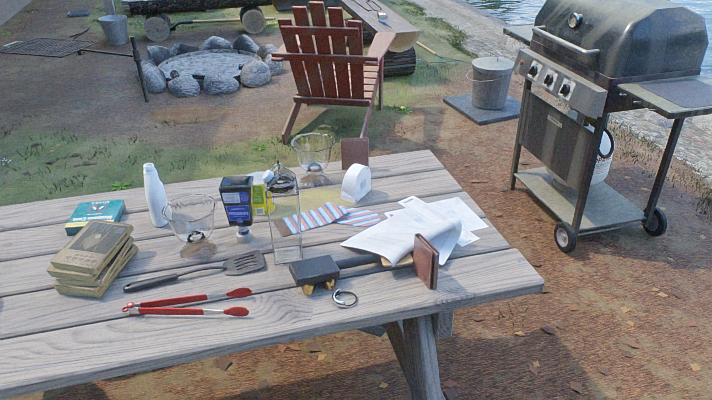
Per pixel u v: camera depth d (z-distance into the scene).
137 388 1.923
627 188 3.042
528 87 2.728
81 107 4.238
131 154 3.517
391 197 1.596
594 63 2.194
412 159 1.801
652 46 2.087
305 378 1.948
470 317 2.196
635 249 2.562
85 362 1.079
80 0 7.799
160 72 4.504
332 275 1.237
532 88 4.548
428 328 1.287
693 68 2.189
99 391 1.915
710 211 2.844
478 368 1.973
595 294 2.300
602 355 2.015
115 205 1.529
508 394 1.874
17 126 3.941
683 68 2.177
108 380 1.956
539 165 3.292
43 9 7.325
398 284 1.264
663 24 2.060
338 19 3.154
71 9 7.294
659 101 1.960
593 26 2.206
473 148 3.505
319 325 1.159
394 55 4.577
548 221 2.775
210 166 3.356
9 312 1.206
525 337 2.098
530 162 3.327
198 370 1.988
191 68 4.905
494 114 3.893
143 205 1.582
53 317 1.190
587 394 1.868
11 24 6.624
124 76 4.863
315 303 1.214
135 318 1.183
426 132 3.728
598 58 2.167
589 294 2.301
